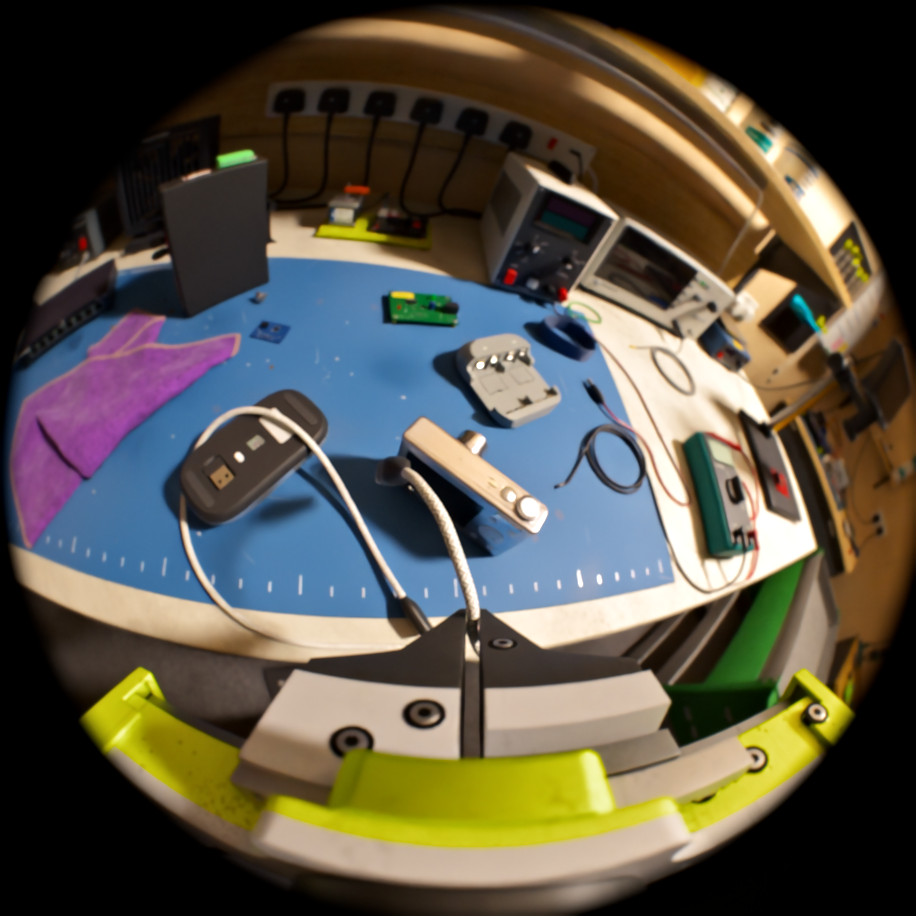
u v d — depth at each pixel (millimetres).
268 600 171
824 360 869
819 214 347
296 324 274
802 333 749
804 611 528
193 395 210
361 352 280
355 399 256
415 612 185
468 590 107
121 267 238
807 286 415
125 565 139
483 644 84
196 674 676
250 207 200
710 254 553
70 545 120
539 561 240
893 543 641
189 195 143
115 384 176
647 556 273
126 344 195
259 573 176
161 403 188
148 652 630
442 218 478
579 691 56
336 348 274
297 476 213
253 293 277
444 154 430
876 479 802
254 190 188
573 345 354
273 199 373
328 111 266
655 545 282
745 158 188
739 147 174
